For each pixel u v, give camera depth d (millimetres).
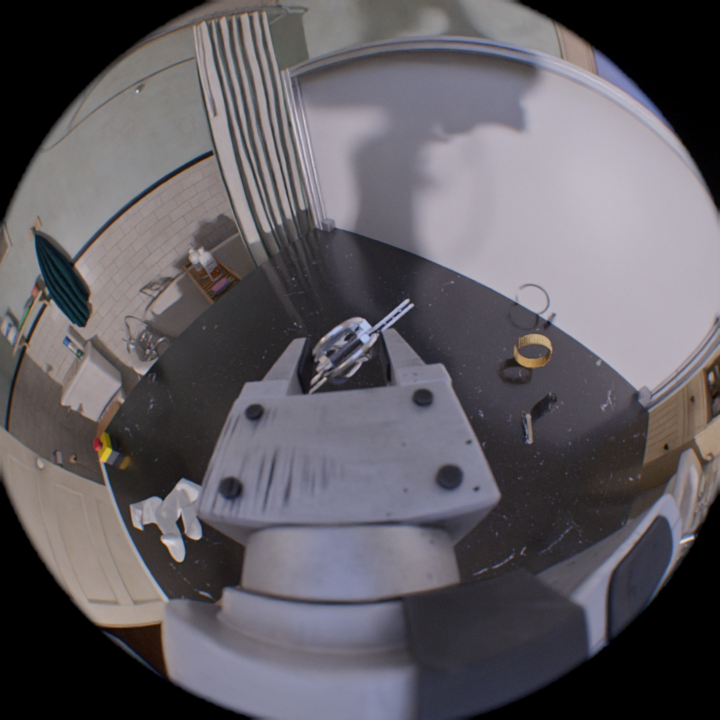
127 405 505
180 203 1002
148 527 309
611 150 129
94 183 424
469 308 571
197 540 314
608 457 309
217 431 454
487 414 425
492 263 546
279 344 565
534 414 407
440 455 52
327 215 823
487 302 578
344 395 73
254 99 489
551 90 123
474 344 513
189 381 532
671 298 178
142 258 985
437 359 503
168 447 433
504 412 421
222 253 1357
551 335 503
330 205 771
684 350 173
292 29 337
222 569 283
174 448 432
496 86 193
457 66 193
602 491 272
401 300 604
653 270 200
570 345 480
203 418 473
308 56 547
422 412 64
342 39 401
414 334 543
